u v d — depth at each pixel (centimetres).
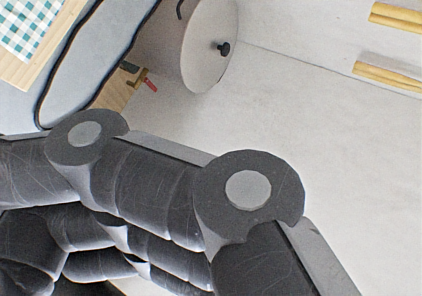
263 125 99.4
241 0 89.2
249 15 94.0
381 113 90.5
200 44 72.1
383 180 85.4
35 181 5.6
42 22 36.0
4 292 5.9
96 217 7.1
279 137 96.9
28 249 6.7
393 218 82.1
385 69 77.4
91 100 48.7
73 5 38.5
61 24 38.3
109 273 9.1
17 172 5.5
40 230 7.1
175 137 107.1
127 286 96.8
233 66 108.6
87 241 7.4
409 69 79.7
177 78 77.0
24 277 6.5
